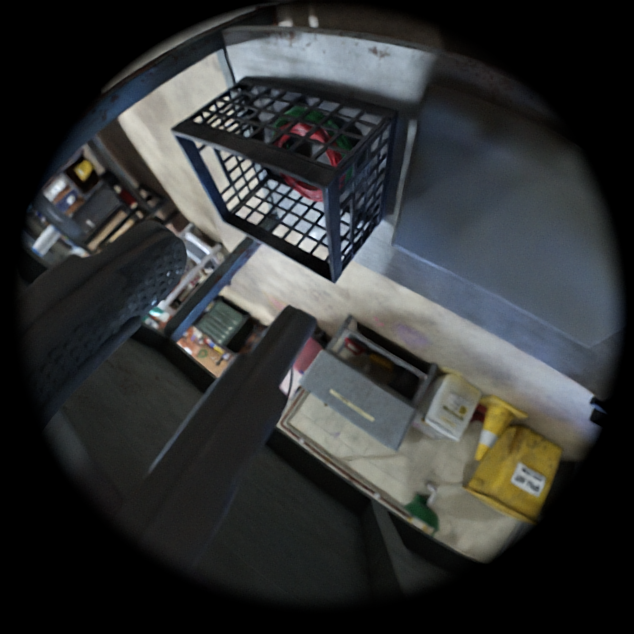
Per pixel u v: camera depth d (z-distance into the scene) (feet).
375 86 1.463
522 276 1.907
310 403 7.819
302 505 1.553
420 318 4.766
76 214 11.258
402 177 1.907
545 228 1.502
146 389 1.585
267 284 9.224
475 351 4.511
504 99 1.119
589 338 1.883
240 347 19.440
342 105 1.580
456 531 6.074
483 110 1.183
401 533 2.001
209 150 4.335
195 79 3.056
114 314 0.243
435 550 1.910
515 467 5.319
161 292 0.300
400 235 2.386
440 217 1.967
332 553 1.167
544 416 4.774
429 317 4.550
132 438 0.989
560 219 1.393
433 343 5.258
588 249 1.396
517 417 5.458
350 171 2.003
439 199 1.842
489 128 1.218
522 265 1.831
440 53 1.139
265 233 2.412
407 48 1.184
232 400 0.189
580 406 3.719
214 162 4.576
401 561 1.092
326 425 7.530
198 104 3.463
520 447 5.497
